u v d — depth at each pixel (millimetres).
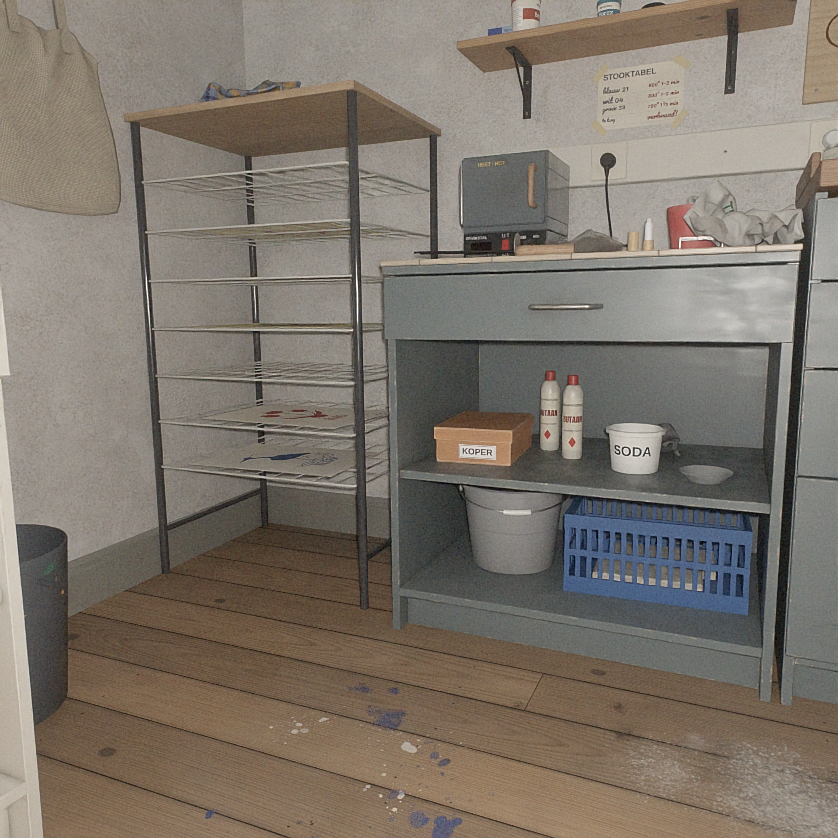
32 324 1584
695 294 1233
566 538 1537
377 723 1244
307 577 1909
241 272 2229
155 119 1754
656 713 1266
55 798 1071
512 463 1594
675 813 1022
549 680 1378
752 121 1677
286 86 1662
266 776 1110
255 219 2265
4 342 874
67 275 1659
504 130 1910
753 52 1658
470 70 1924
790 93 1640
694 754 1153
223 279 1729
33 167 1533
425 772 1114
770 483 1298
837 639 1221
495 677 1390
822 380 1175
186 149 1987
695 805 1038
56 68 1581
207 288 2091
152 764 1144
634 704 1294
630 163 1758
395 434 1529
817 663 1258
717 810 1028
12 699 947
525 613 1466
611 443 1513
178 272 1981
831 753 1155
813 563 1219
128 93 1796
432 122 1987
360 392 1626
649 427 1550
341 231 1864
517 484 1446
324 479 2299
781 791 1067
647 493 1345
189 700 1325
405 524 1592
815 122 1583
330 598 1771
